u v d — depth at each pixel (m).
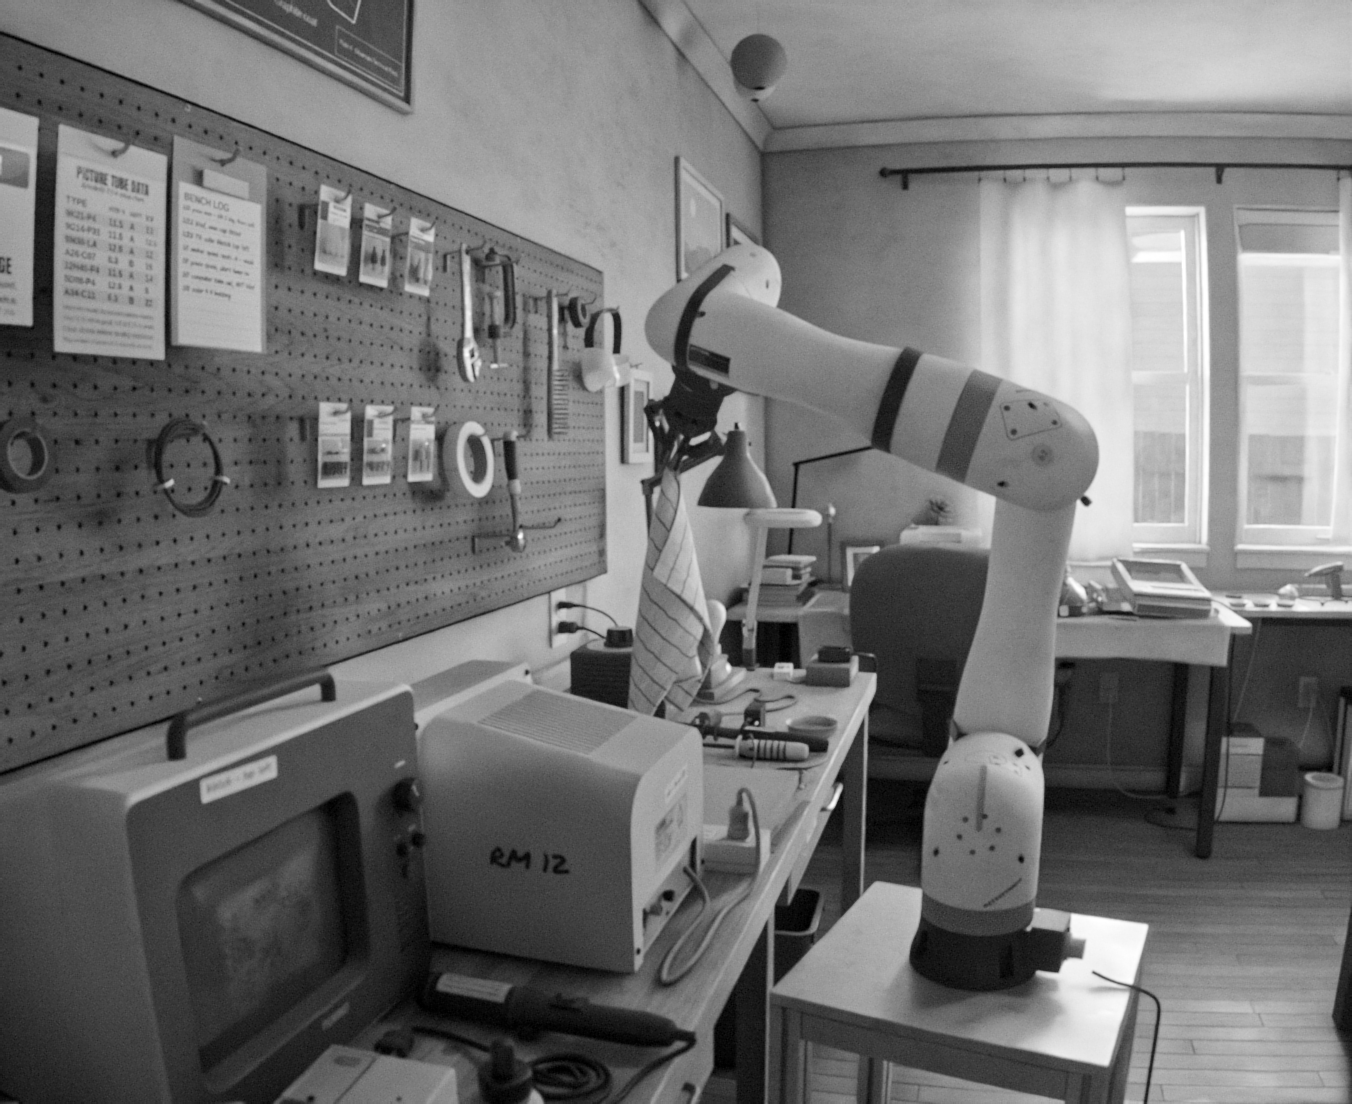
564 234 2.024
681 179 2.741
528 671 1.134
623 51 2.321
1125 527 3.497
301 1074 0.680
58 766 0.875
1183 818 3.278
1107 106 3.309
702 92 2.992
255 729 0.690
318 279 1.220
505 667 1.107
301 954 0.707
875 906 1.326
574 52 2.038
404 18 1.399
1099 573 3.591
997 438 1.046
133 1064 0.553
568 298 1.985
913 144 3.635
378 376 1.359
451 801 0.909
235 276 1.005
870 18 2.676
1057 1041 0.972
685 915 1.013
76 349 0.805
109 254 0.834
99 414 0.893
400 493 1.422
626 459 2.368
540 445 1.877
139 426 0.945
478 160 1.663
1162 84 3.045
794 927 2.129
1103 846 3.088
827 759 1.537
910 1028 1.026
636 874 0.875
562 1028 0.772
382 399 1.371
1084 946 1.089
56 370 0.840
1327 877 2.694
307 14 1.182
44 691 0.833
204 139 1.005
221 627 1.068
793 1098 1.107
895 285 3.706
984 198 3.490
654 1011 0.826
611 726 1.003
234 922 0.640
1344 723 3.169
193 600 1.026
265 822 0.657
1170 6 2.445
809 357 1.126
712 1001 0.858
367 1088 0.635
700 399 1.387
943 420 1.064
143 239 0.873
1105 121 3.406
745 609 3.271
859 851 2.106
